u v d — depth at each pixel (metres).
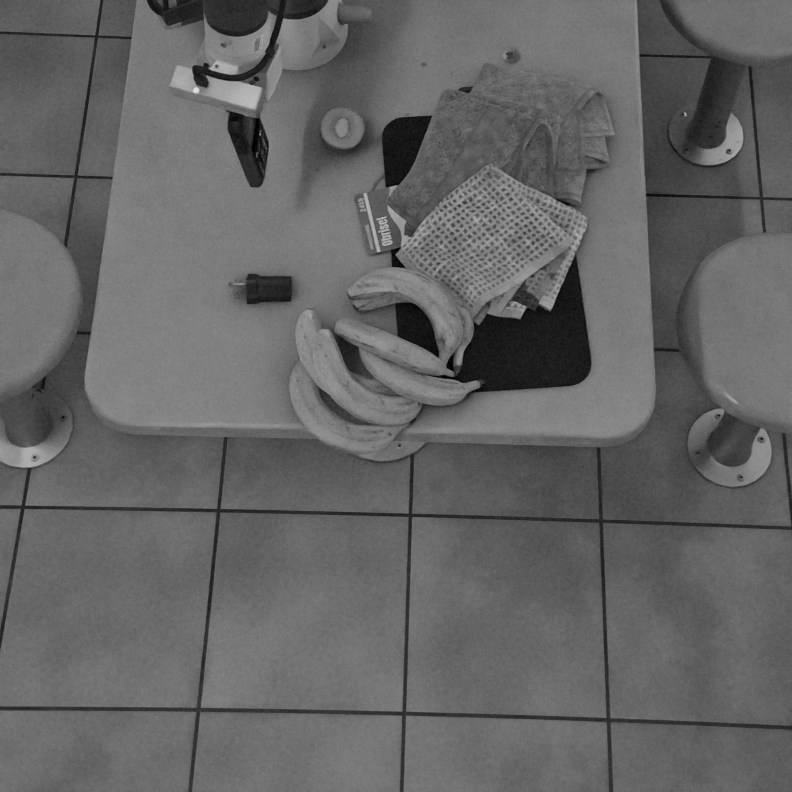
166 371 1.849
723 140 2.904
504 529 2.548
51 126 2.895
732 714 2.421
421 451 2.609
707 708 2.424
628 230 1.956
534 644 2.462
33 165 2.854
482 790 2.359
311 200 1.965
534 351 1.868
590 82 2.061
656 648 2.464
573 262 1.927
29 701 2.405
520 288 1.891
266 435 1.837
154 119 2.016
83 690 2.414
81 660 2.435
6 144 2.874
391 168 1.985
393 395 1.808
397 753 2.380
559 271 1.908
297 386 1.815
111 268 1.912
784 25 2.490
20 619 2.463
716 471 2.600
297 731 2.392
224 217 1.950
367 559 2.519
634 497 2.580
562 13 2.114
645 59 3.001
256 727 2.393
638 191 1.983
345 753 2.378
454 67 2.067
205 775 2.360
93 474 2.577
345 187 1.975
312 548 2.526
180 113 2.022
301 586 2.496
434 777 2.365
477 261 1.896
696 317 2.238
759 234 2.308
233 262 1.920
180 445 2.604
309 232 1.943
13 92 2.928
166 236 1.935
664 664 2.453
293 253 1.928
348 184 1.977
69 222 2.800
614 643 2.466
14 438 2.577
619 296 1.911
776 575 2.525
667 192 2.861
